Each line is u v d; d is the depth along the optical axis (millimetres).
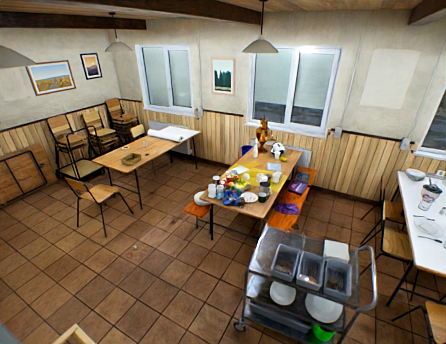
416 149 3032
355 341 1975
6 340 487
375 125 3143
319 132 3644
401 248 2295
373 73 2888
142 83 4830
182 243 2995
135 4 1493
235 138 4320
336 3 2306
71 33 4004
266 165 3234
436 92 2666
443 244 1955
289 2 2324
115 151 3658
